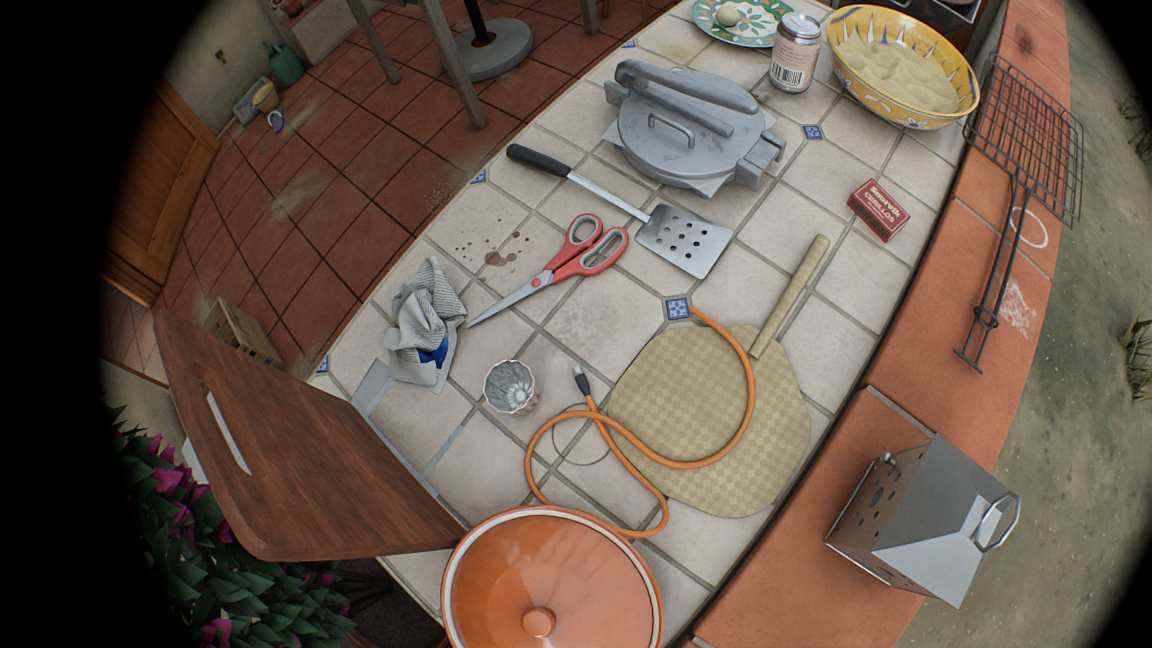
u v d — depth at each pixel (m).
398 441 0.526
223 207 1.788
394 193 1.687
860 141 0.636
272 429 0.297
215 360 0.280
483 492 0.505
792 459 0.496
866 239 0.586
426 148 1.753
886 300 0.556
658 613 0.400
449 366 0.548
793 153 0.631
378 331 0.573
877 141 0.636
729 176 0.590
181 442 1.111
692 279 0.575
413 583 0.470
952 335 0.506
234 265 1.654
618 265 0.585
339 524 0.278
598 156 0.640
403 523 0.374
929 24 0.769
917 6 0.741
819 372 0.532
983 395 0.480
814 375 0.531
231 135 1.992
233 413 0.257
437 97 1.851
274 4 1.670
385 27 2.124
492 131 1.751
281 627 0.418
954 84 0.619
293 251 1.641
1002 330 0.504
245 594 0.356
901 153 0.628
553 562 0.408
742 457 0.501
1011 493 0.252
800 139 0.639
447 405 0.538
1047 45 0.720
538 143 0.654
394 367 0.547
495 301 0.577
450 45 1.352
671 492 0.495
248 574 0.391
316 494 0.283
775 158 0.605
